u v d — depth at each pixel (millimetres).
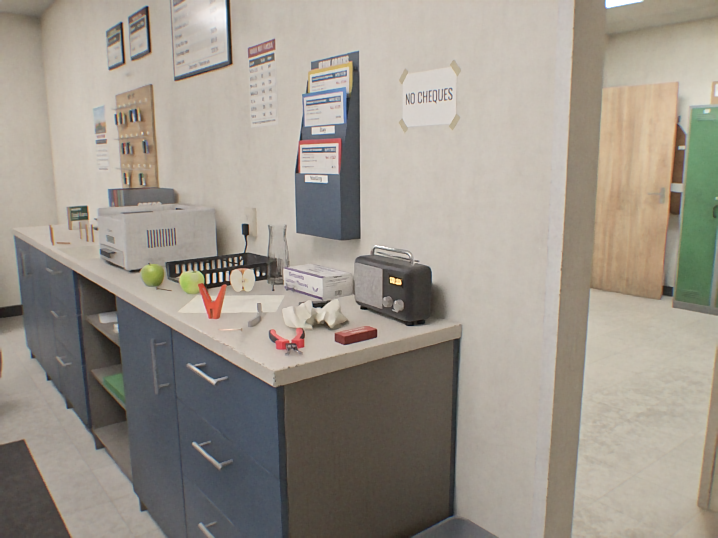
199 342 1516
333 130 1822
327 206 1847
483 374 1524
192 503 1750
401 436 1491
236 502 1486
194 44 2610
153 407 1932
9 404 3327
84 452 2776
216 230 2690
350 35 1777
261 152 2283
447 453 1612
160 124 3081
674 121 5365
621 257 5937
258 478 1365
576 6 1194
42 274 3255
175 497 1871
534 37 1285
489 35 1378
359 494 1431
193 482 1719
